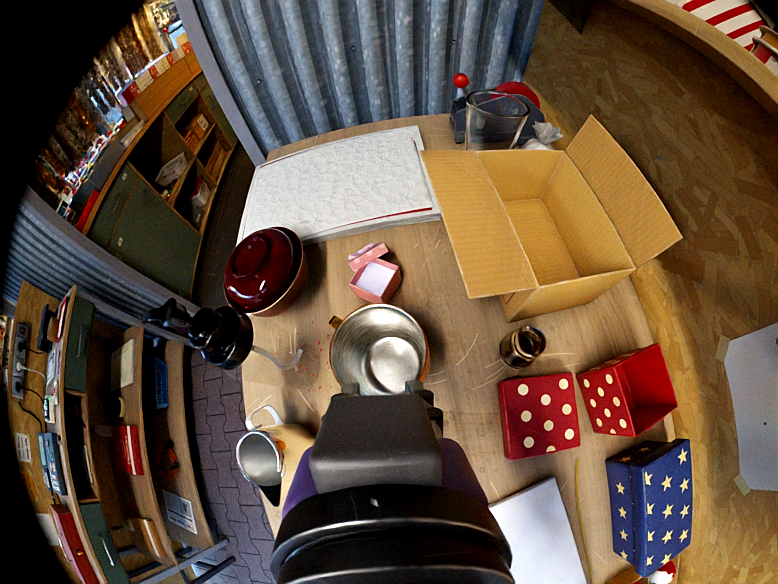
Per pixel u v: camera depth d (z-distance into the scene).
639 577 0.223
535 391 0.297
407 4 0.248
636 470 0.231
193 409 1.034
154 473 0.769
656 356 0.265
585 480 0.294
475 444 0.300
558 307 0.330
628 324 0.356
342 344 0.262
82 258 0.302
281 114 0.424
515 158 0.302
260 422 0.285
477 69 0.449
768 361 0.154
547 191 0.373
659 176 0.258
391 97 0.494
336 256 0.351
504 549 0.055
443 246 0.365
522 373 0.326
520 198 0.390
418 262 0.356
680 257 0.270
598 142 0.243
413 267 0.353
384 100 0.492
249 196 0.361
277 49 0.260
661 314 0.330
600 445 0.307
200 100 0.859
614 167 0.237
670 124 0.198
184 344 1.032
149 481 0.535
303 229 0.344
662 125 0.211
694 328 0.270
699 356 0.267
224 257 1.273
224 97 0.297
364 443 0.057
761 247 0.143
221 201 1.393
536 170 0.331
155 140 0.667
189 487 0.799
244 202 1.390
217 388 1.084
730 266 0.194
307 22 0.228
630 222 0.244
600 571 0.255
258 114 0.389
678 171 0.223
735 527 0.163
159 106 0.486
